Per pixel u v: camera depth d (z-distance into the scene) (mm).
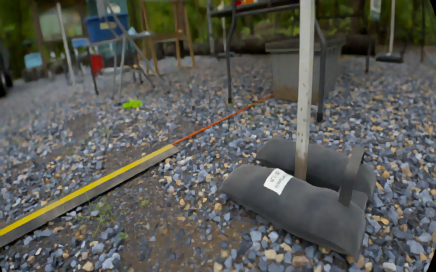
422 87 1395
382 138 823
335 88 1536
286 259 426
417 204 488
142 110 1543
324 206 419
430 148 695
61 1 6166
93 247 489
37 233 535
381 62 2442
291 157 623
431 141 733
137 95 2031
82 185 732
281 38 4006
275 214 466
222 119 1163
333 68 1402
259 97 1521
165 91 2063
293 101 1357
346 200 409
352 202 438
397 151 709
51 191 733
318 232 404
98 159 922
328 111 1140
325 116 1089
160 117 1341
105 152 990
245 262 434
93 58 4273
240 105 1418
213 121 1191
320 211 415
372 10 1396
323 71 955
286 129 1001
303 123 511
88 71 5967
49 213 595
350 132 895
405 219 451
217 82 2176
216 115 1275
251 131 1007
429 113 973
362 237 403
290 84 1320
